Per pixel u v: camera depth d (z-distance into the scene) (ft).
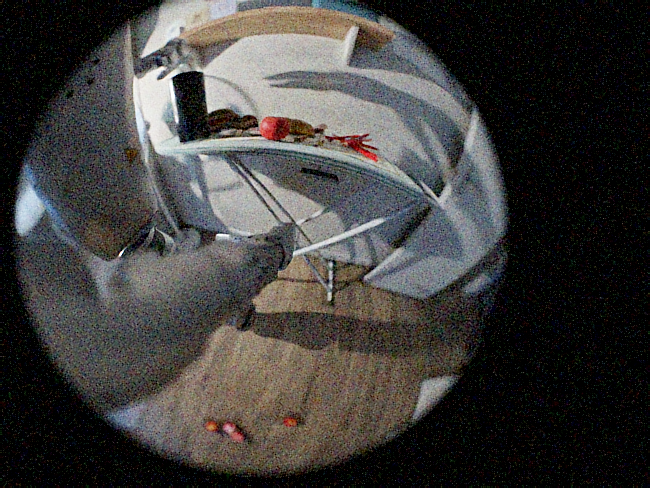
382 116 0.987
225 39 0.632
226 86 1.304
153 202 0.480
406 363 1.073
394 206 1.822
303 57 0.784
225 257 0.286
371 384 1.097
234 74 1.142
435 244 1.219
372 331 2.003
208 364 1.775
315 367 1.717
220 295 0.217
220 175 2.599
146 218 0.469
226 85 1.291
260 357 1.947
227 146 0.855
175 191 3.337
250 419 0.946
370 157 0.767
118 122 0.173
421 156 1.007
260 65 0.994
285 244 0.657
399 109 0.770
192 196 3.292
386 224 2.148
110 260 0.332
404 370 0.960
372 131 1.213
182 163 2.585
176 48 0.334
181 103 0.696
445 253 1.111
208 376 1.591
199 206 3.505
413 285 2.030
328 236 2.939
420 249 1.486
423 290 1.905
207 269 0.230
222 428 0.709
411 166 1.215
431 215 1.099
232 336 2.231
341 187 2.038
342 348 1.903
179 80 0.539
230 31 0.468
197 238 3.842
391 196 1.733
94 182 0.182
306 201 2.481
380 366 1.341
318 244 1.683
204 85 0.696
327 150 0.783
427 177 1.135
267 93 1.313
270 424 0.848
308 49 0.667
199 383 1.448
